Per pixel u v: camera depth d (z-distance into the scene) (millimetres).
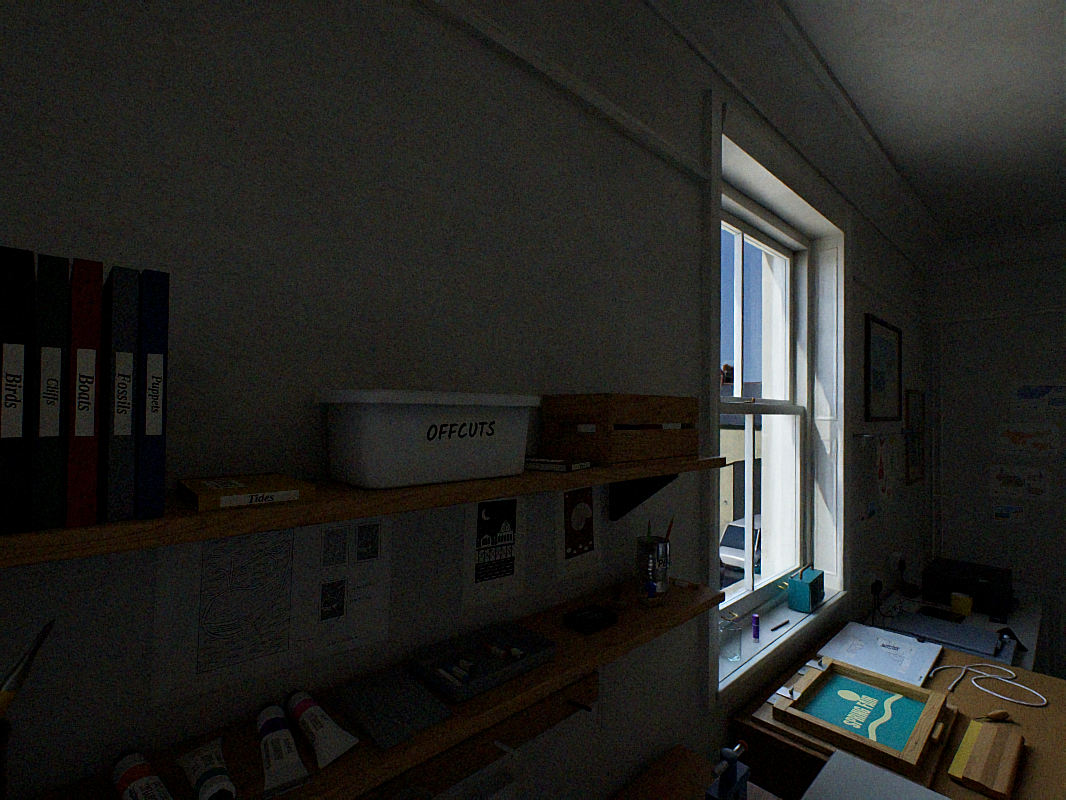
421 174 836
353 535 752
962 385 3553
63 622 537
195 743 603
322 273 724
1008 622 2526
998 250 3390
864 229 2648
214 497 477
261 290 669
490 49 937
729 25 1465
